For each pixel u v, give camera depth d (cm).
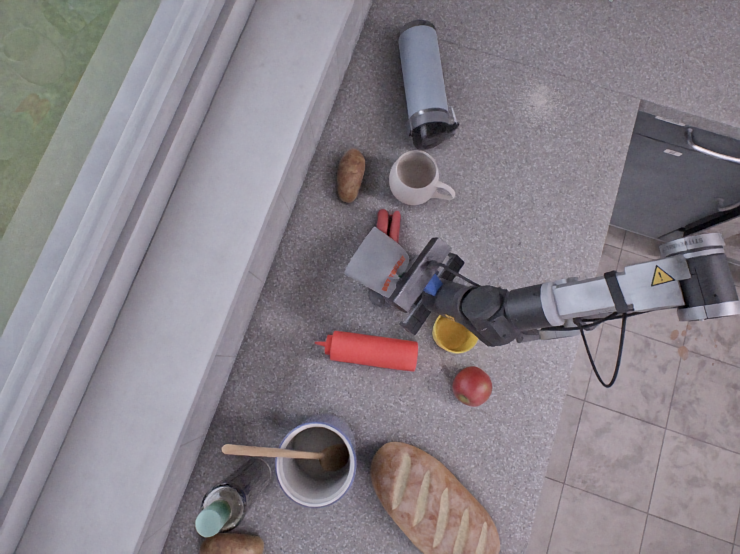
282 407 92.5
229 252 80.8
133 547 72.2
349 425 91.8
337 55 94.6
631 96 104.4
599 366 182.1
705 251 53.9
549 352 94.1
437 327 94.8
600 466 175.3
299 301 96.5
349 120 103.9
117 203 72.7
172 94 76.7
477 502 84.3
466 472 90.0
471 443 91.0
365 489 89.6
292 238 99.0
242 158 84.0
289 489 75.7
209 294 79.4
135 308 79.1
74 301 70.1
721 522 171.3
